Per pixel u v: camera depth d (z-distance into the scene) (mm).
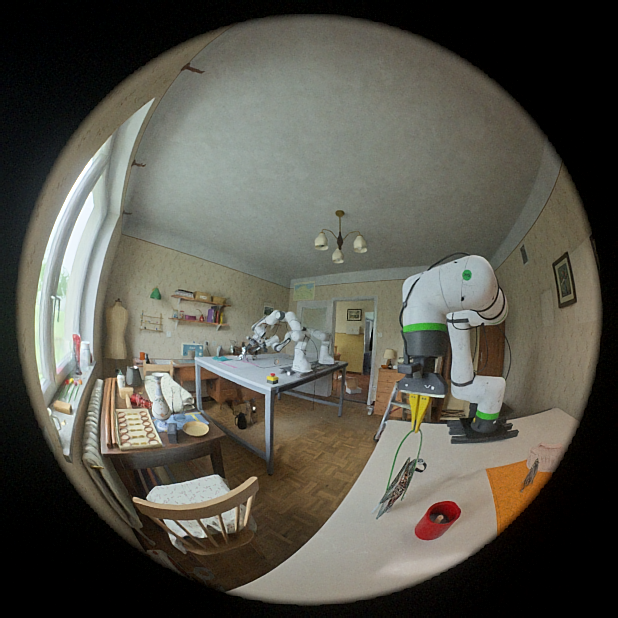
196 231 2148
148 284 1875
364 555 100
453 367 645
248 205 1694
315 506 810
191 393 2200
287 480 1117
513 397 1014
